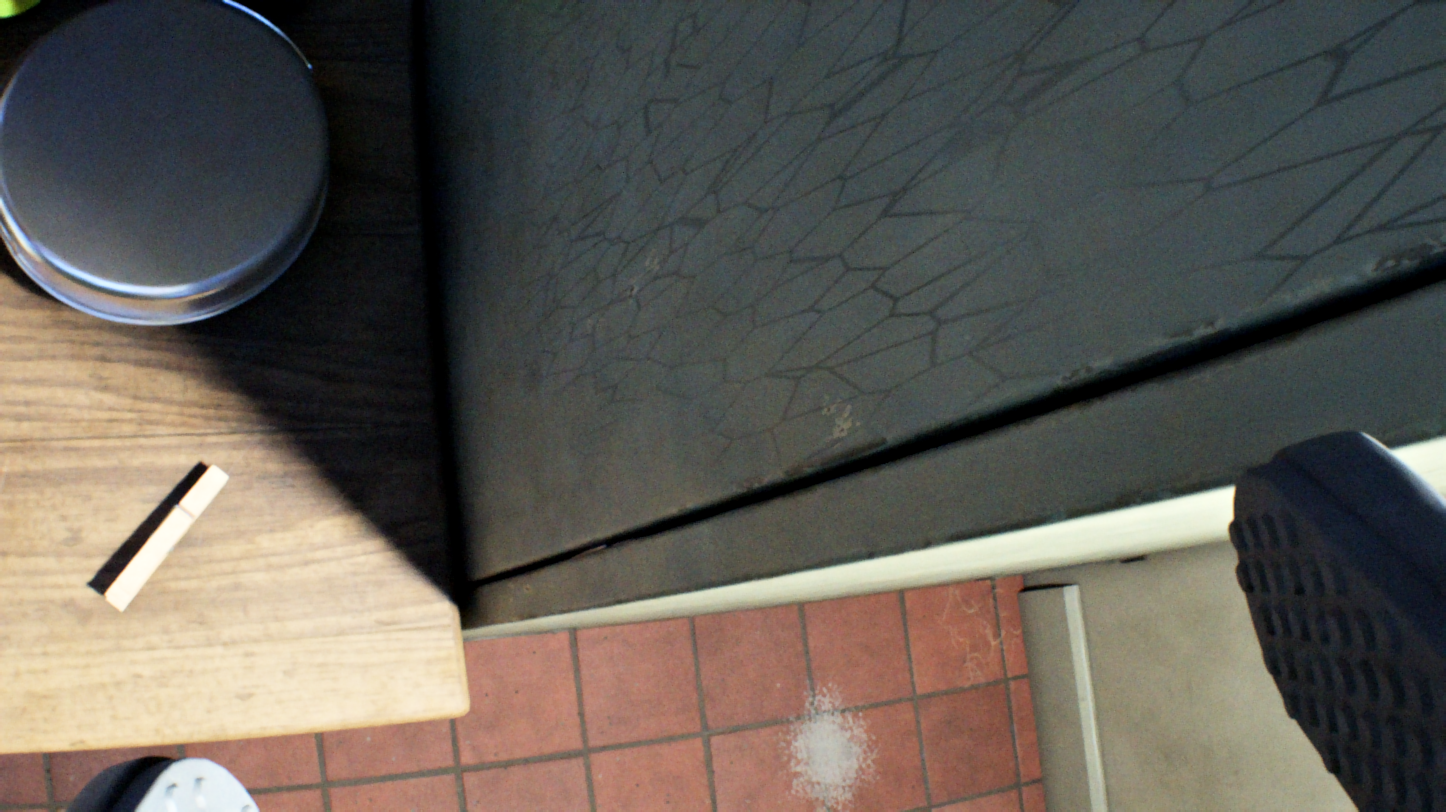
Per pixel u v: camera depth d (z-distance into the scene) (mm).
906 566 336
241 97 483
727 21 299
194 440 513
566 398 418
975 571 664
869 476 253
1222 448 168
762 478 291
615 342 375
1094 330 188
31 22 516
